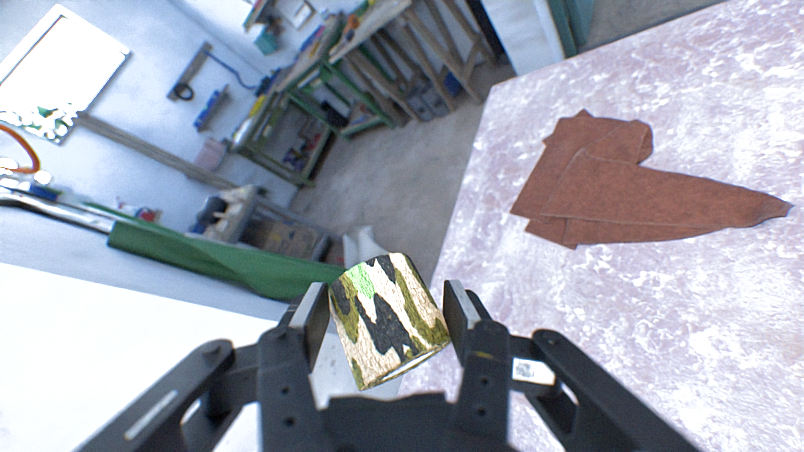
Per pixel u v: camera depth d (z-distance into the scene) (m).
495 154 0.571
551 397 0.093
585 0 1.481
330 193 2.887
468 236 0.528
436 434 0.063
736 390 0.256
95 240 0.760
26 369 0.373
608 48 0.501
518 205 0.483
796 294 0.257
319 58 2.009
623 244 0.361
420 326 0.123
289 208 3.495
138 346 0.447
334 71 2.124
